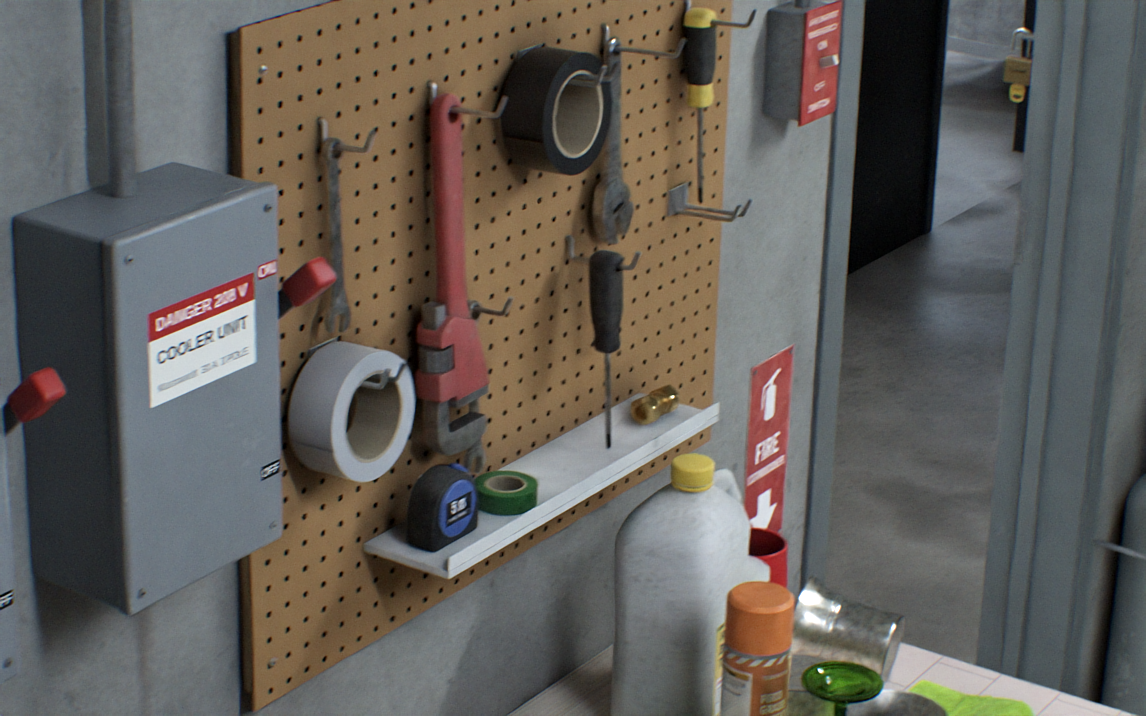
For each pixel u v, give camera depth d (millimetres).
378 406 2236
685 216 2687
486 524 2371
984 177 7551
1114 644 4184
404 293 2290
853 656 2686
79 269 1851
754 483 3013
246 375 1983
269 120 2073
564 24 2408
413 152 2251
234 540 2017
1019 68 3860
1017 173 7602
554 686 2701
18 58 1844
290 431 2173
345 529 2296
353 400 2261
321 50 2109
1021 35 3839
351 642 2345
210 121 2044
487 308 2409
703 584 2493
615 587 2543
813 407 3101
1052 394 3978
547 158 2329
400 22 2191
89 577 1946
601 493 2671
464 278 2304
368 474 2200
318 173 2144
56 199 1913
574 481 2469
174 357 1904
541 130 2312
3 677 1822
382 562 2358
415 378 2308
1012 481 4065
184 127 2018
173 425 1921
